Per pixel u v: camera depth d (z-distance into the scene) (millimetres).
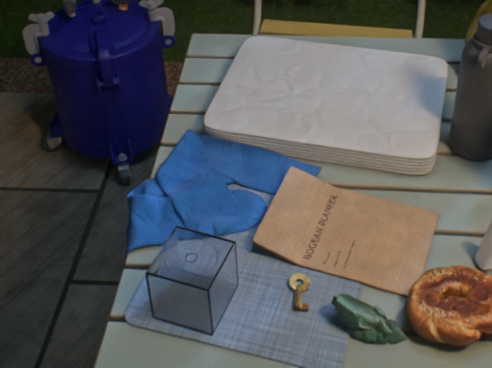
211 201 1089
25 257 1981
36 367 1738
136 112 2122
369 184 1122
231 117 1193
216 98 1232
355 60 1306
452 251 1021
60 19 2127
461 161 1157
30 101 2490
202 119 1247
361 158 1140
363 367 890
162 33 2176
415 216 1065
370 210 1071
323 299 961
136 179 2196
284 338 919
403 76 1267
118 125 2120
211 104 1220
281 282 983
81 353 1759
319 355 900
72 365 1736
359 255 1009
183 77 1339
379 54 1319
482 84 1074
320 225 1051
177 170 1139
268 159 1162
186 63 1372
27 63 2671
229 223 1052
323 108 1206
